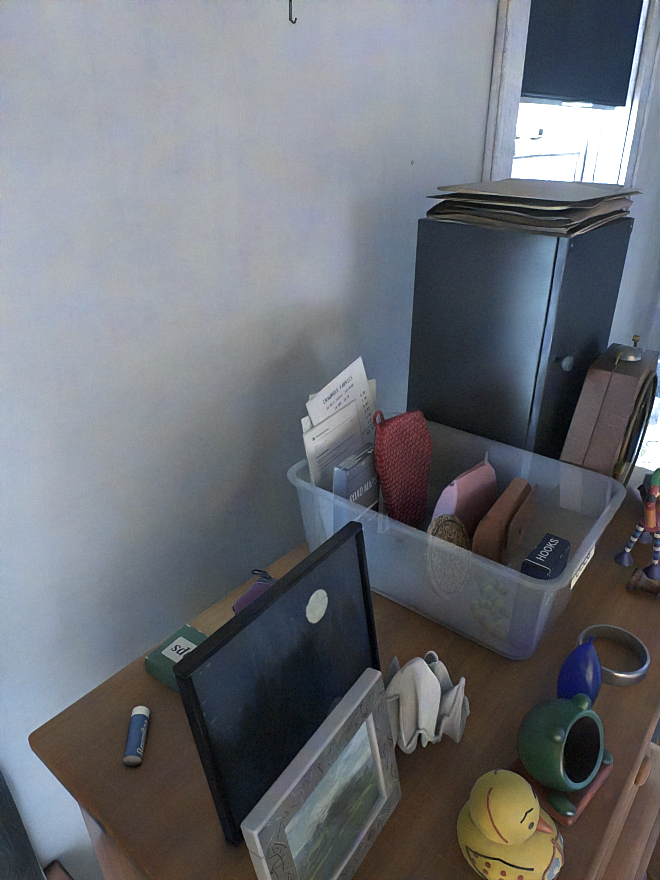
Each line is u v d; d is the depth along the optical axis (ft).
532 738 1.477
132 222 2.035
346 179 2.807
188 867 1.372
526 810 1.243
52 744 1.649
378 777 1.424
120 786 1.545
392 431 2.211
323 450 2.307
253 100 2.267
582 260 2.199
